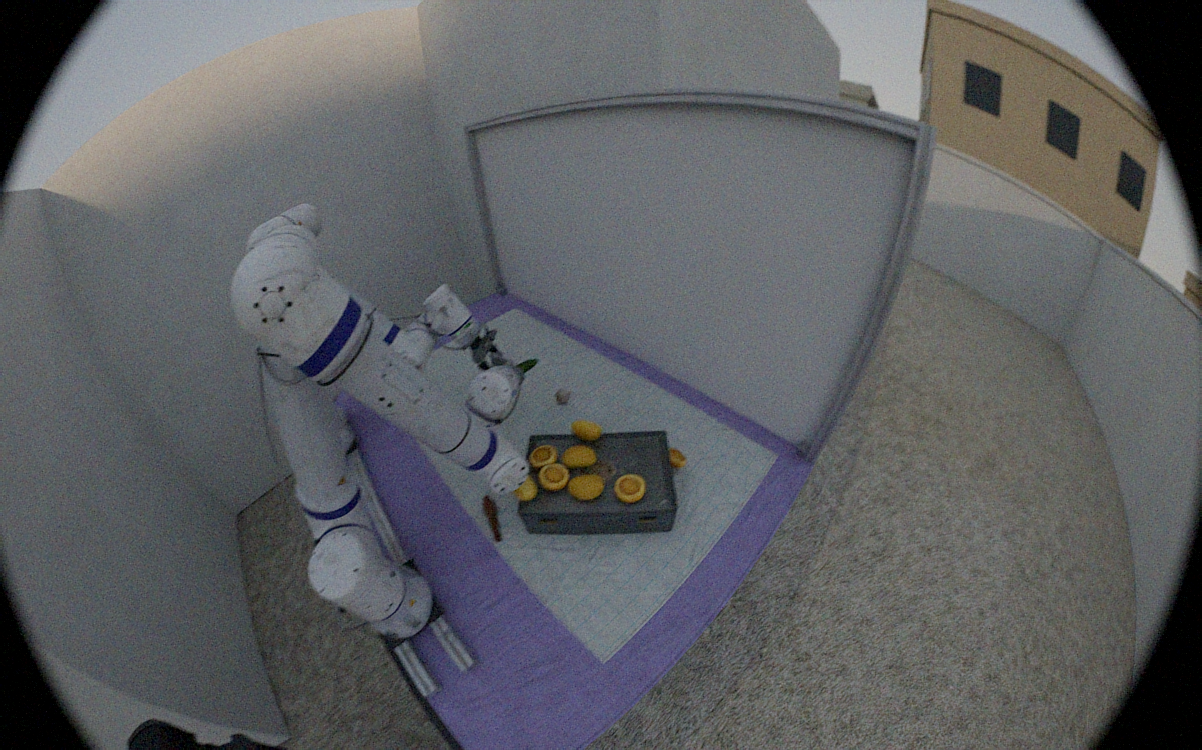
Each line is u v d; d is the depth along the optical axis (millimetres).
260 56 735
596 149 1029
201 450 1389
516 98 1225
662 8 641
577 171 1146
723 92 612
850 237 631
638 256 1174
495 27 1015
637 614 731
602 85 942
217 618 862
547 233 1474
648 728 965
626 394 1314
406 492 1032
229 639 845
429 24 1222
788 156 634
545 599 774
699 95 664
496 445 690
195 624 673
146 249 744
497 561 857
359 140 1505
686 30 742
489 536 914
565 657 660
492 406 772
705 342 1157
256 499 1826
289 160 1252
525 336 1665
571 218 1311
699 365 1232
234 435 1588
